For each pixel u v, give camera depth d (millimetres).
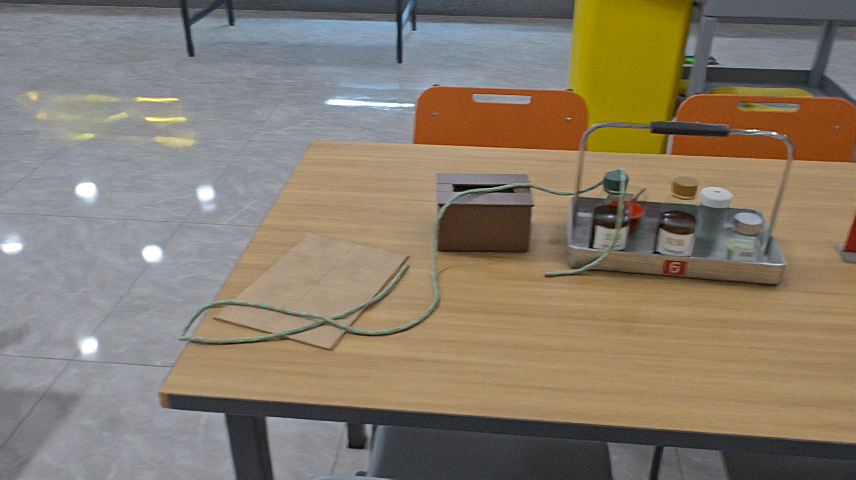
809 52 4732
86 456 1742
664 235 1023
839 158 1535
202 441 1785
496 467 1135
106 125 3581
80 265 2475
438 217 1047
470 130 1577
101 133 3492
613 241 1019
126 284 2376
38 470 1704
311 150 1424
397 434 1190
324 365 870
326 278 1026
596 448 1164
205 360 877
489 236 1081
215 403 827
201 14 4676
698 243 1113
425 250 1100
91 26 5232
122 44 4830
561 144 1568
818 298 995
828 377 855
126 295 2322
